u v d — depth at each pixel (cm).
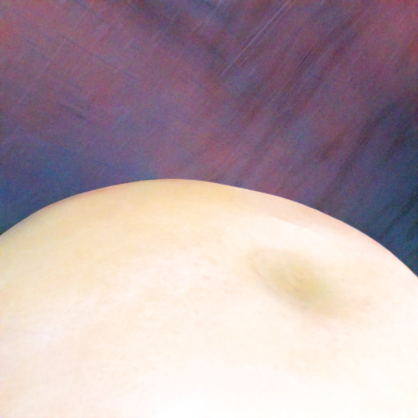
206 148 18.1
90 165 14.9
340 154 25.8
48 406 8.9
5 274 10.0
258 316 9.6
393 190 35.1
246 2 15.0
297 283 10.5
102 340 9.1
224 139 18.4
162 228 10.2
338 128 23.9
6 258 10.2
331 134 23.8
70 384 8.9
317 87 20.5
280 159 22.0
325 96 21.3
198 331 9.2
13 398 9.0
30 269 9.8
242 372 9.1
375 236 39.0
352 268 11.0
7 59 11.3
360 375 9.6
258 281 10.2
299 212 11.7
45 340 9.2
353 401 9.4
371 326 10.3
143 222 10.2
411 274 11.7
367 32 20.5
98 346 9.0
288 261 10.8
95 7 11.9
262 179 22.1
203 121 17.0
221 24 14.9
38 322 9.3
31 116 12.5
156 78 14.5
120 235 10.0
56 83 12.4
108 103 13.9
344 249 11.2
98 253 9.8
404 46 23.3
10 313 9.5
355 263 11.1
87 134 14.1
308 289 10.6
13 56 11.3
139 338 9.1
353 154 26.9
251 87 17.6
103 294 9.4
